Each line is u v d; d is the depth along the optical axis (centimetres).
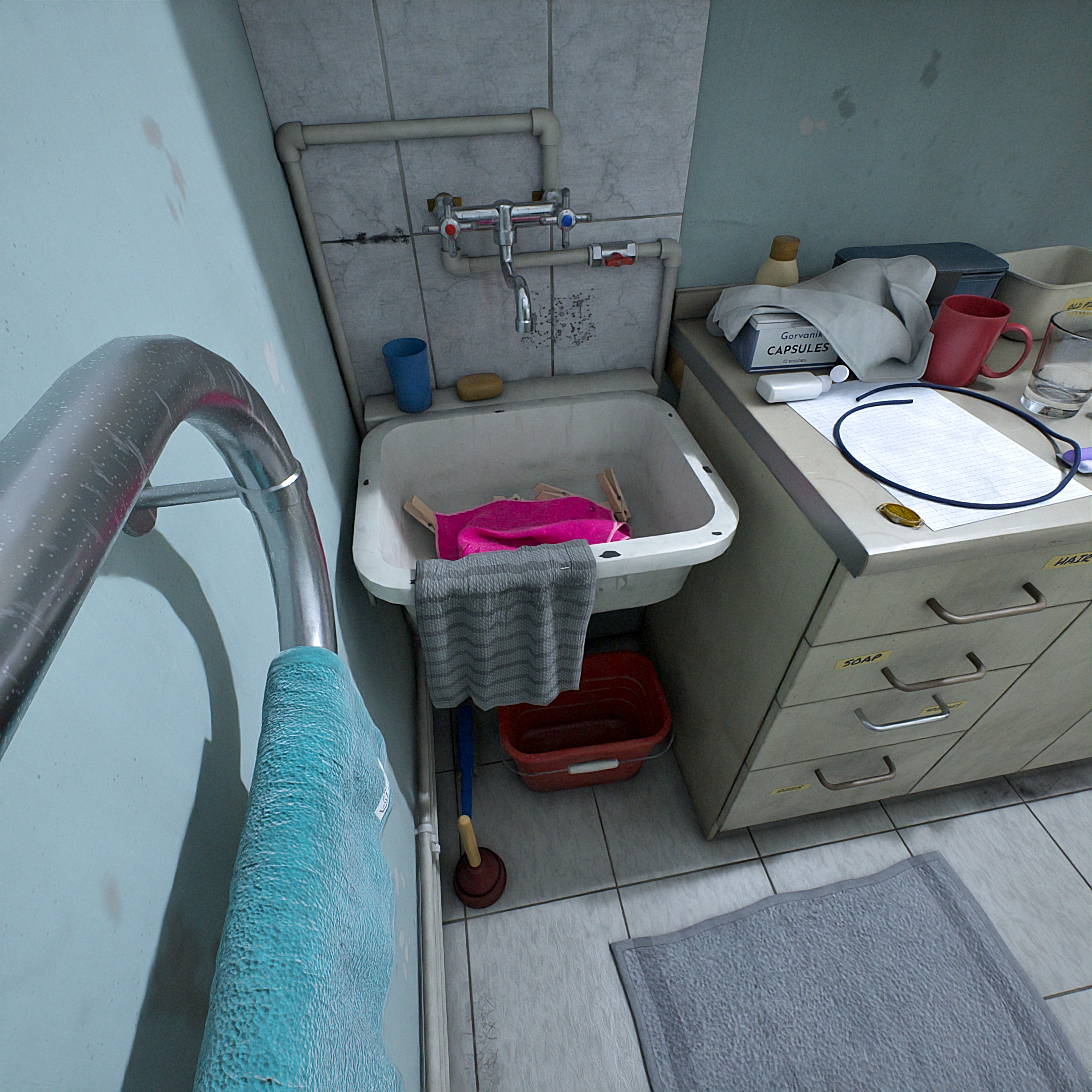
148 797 29.3
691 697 117.4
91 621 26.9
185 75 47.3
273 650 49.0
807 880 115.4
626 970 104.8
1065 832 120.6
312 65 69.8
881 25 77.7
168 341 20.6
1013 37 81.2
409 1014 80.6
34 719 22.8
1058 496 63.2
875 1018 99.1
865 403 78.2
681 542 71.1
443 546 94.5
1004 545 60.5
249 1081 19.9
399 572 68.6
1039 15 80.0
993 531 59.7
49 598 12.3
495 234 78.3
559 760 115.2
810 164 87.8
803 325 79.3
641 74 76.0
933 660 79.5
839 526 61.8
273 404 58.2
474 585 66.9
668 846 120.6
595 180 83.4
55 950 22.3
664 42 74.2
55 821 23.1
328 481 76.9
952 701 89.9
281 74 69.9
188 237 43.5
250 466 29.1
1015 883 114.1
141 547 31.7
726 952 106.3
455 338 95.5
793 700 80.3
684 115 79.9
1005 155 91.9
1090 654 87.0
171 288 39.6
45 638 12.0
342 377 96.8
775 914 110.6
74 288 29.1
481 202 82.8
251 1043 20.6
